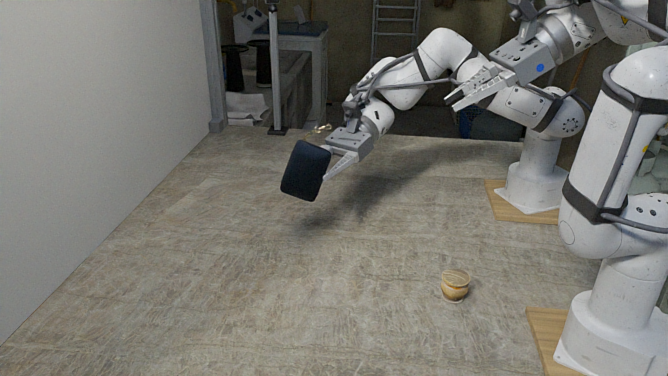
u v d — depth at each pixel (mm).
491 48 4530
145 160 1207
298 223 1129
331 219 1147
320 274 963
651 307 690
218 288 920
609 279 695
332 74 4779
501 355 788
